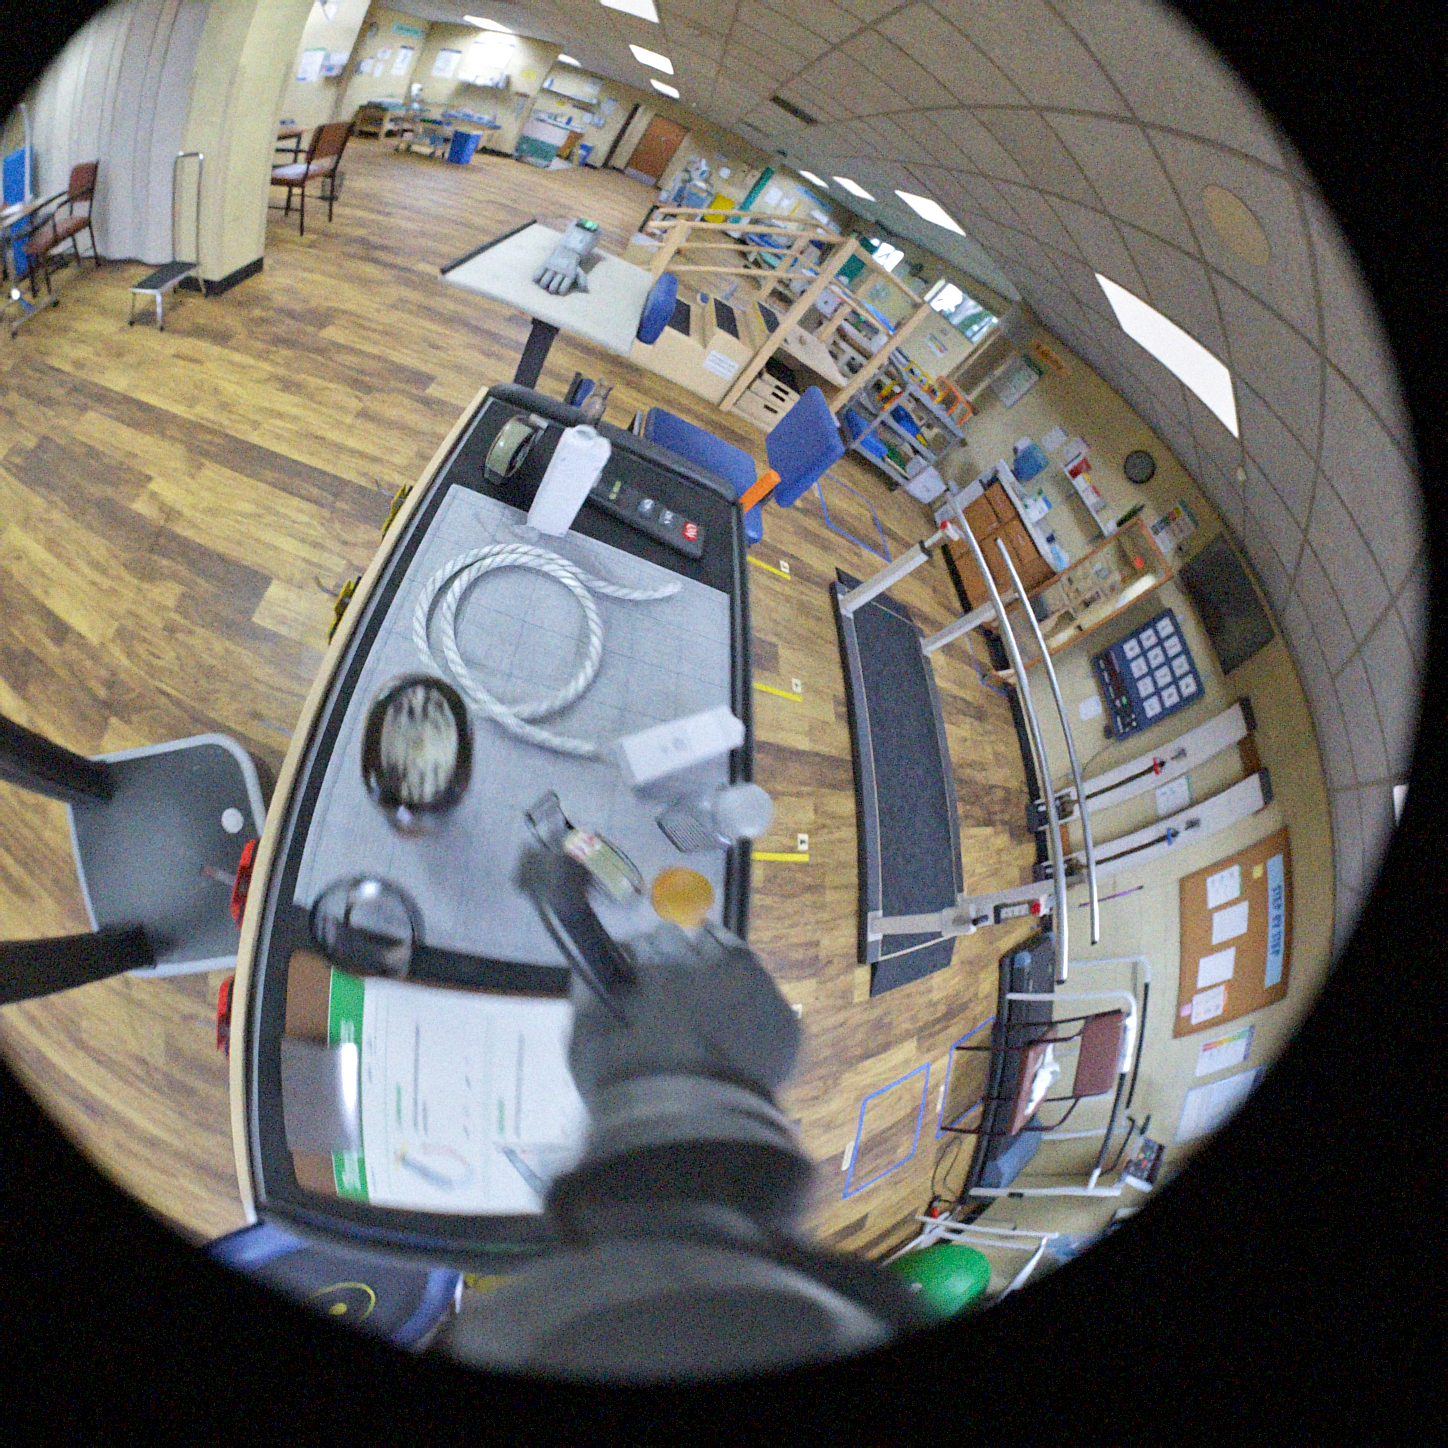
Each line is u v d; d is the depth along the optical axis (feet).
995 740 8.406
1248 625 3.365
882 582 6.639
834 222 27.315
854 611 7.519
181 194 2.759
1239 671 3.588
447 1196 0.313
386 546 1.176
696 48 7.097
